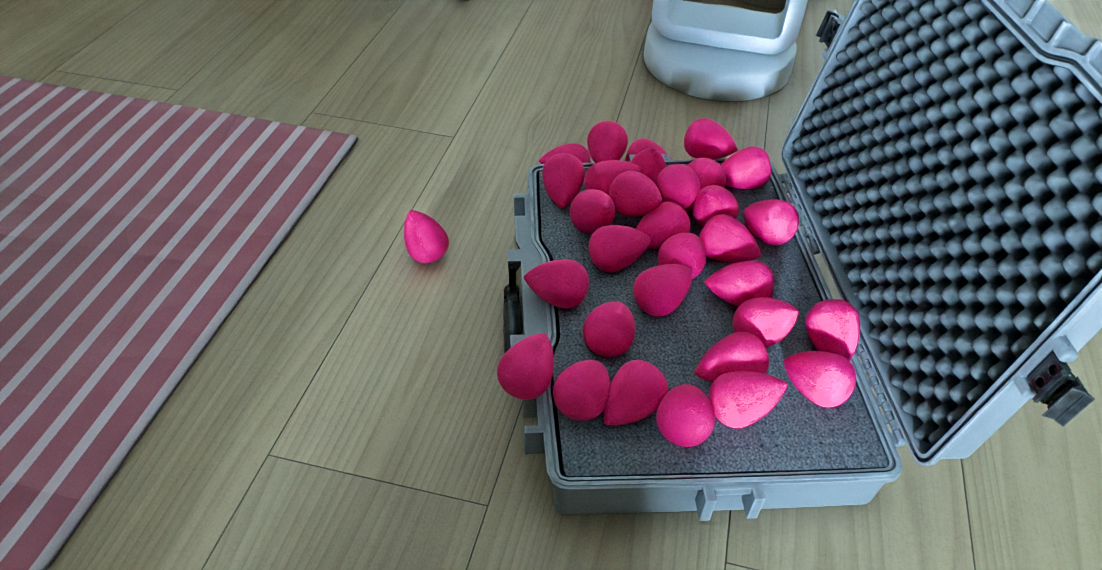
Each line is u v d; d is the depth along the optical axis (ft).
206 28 3.665
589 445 1.931
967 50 1.869
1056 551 1.972
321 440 2.125
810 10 4.010
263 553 1.898
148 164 2.906
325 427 2.155
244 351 2.330
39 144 2.971
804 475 1.888
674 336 2.190
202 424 2.147
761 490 1.860
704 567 1.913
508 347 2.309
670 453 1.924
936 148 1.989
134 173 2.870
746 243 2.321
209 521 1.950
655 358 2.132
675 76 3.390
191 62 3.450
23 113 3.101
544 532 1.961
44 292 2.447
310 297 2.492
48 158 2.917
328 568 1.878
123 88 3.290
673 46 3.445
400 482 2.045
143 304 2.418
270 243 2.625
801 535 1.982
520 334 2.345
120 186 2.819
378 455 2.099
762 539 1.970
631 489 1.858
